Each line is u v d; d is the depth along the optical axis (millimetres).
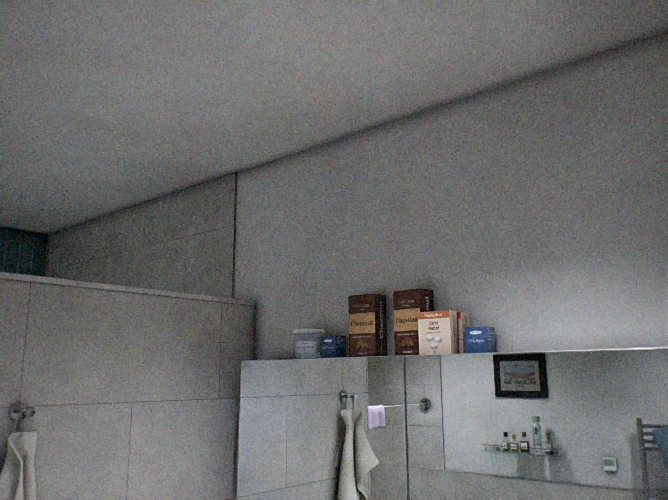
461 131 1647
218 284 2210
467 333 1453
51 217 2867
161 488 1709
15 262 3053
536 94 1520
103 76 1525
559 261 1419
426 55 1435
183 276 2358
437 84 1579
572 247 1404
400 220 1735
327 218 1921
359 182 1857
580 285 1379
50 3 1226
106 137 1914
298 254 1981
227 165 2175
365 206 1827
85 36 1345
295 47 1396
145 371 1722
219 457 1872
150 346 1745
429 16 1279
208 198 2329
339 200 1899
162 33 1336
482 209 1570
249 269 2127
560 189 1443
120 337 1679
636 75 1369
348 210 1869
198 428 1829
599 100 1415
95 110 1719
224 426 1902
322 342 1753
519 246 1489
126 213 2709
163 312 1794
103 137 1914
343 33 1340
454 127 1663
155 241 2523
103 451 1598
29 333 1498
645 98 1348
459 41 1376
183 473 1769
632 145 1351
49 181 2340
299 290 1953
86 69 1490
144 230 2591
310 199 1983
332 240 1893
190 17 1277
